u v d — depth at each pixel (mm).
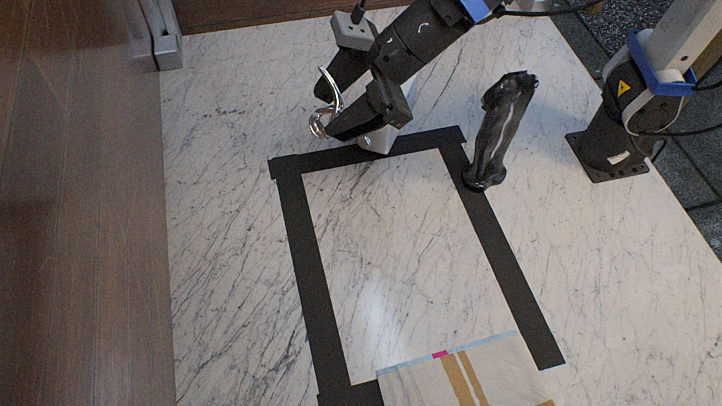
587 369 586
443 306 624
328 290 631
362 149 755
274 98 808
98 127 470
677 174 1751
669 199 721
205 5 850
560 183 731
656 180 739
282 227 679
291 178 723
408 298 628
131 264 491
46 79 371
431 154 754
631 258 667
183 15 854
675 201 719
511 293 635
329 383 570
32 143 329
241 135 764
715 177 1749
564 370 584
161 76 829
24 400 263
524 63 869
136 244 520
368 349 592
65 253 348
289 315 612
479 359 580
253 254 656
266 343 593
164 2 785
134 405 423
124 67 609
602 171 739
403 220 690
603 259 665
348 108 584
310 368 578
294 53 867
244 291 628
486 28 917
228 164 734
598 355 595
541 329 610
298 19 915
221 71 839
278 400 558
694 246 679
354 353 589
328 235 674
